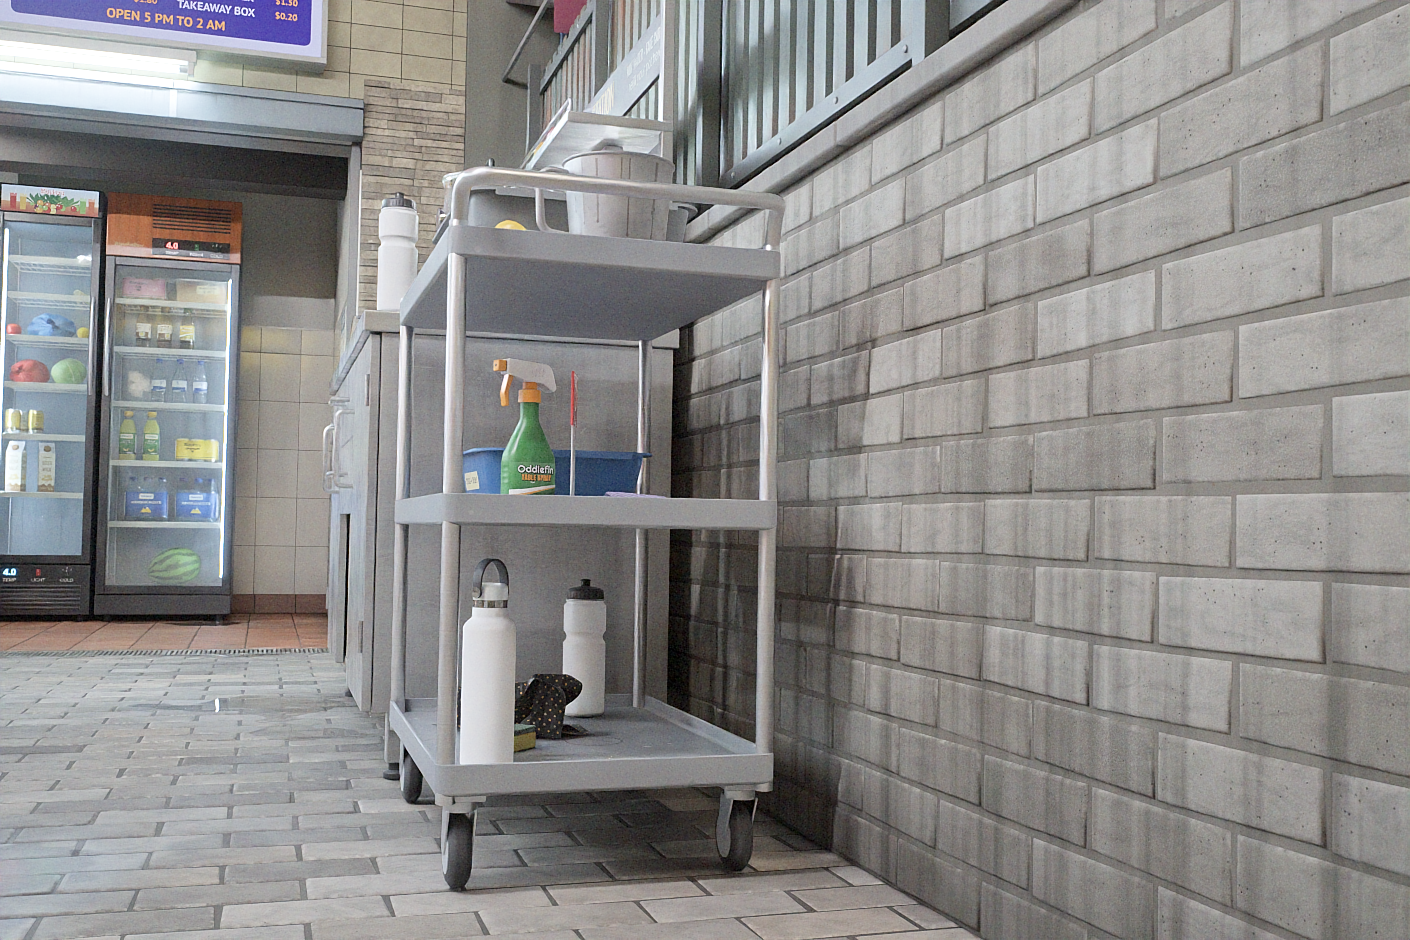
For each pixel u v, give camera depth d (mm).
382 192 5478
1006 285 1621
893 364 1910
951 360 1748
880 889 1871
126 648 5157
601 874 1926
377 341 2591
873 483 1960
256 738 3073
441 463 2618
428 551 2605
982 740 1650
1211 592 1256
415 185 5513
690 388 2818
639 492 2558
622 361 2732
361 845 2066
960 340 1727
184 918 1680
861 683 1984
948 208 1775
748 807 1951
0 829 2136
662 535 2745
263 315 7257
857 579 2004
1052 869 1495
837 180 2120
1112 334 1418
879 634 1926
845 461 2060
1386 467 1067
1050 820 1501
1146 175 1368
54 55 5044
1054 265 1524
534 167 3074
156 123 5317
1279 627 1171
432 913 1722
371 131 5472
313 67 5362
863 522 1990
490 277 1945
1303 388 1156
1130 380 1385
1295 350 1164
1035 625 1548
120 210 6507
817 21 2509
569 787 1817
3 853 1988
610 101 3263
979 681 1665
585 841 2123
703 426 2735
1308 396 1152
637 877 1913
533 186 1777
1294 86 1174
